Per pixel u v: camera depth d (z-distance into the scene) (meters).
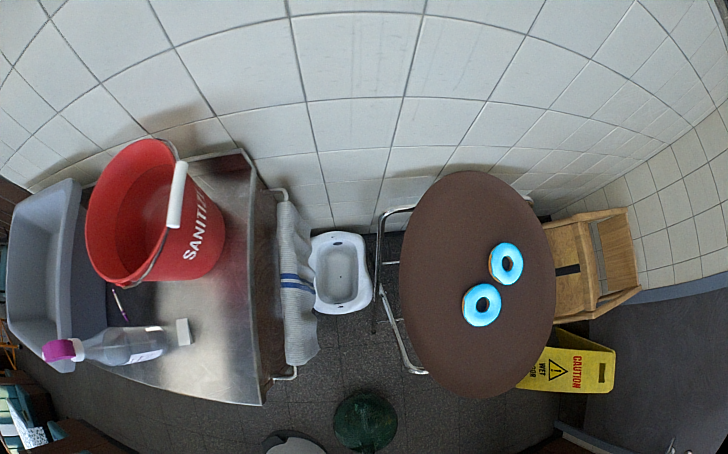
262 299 0.496
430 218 0.591
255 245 0.496
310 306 0.674
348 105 0.393
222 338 0.384
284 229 0.537
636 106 0.329
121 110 0.274
